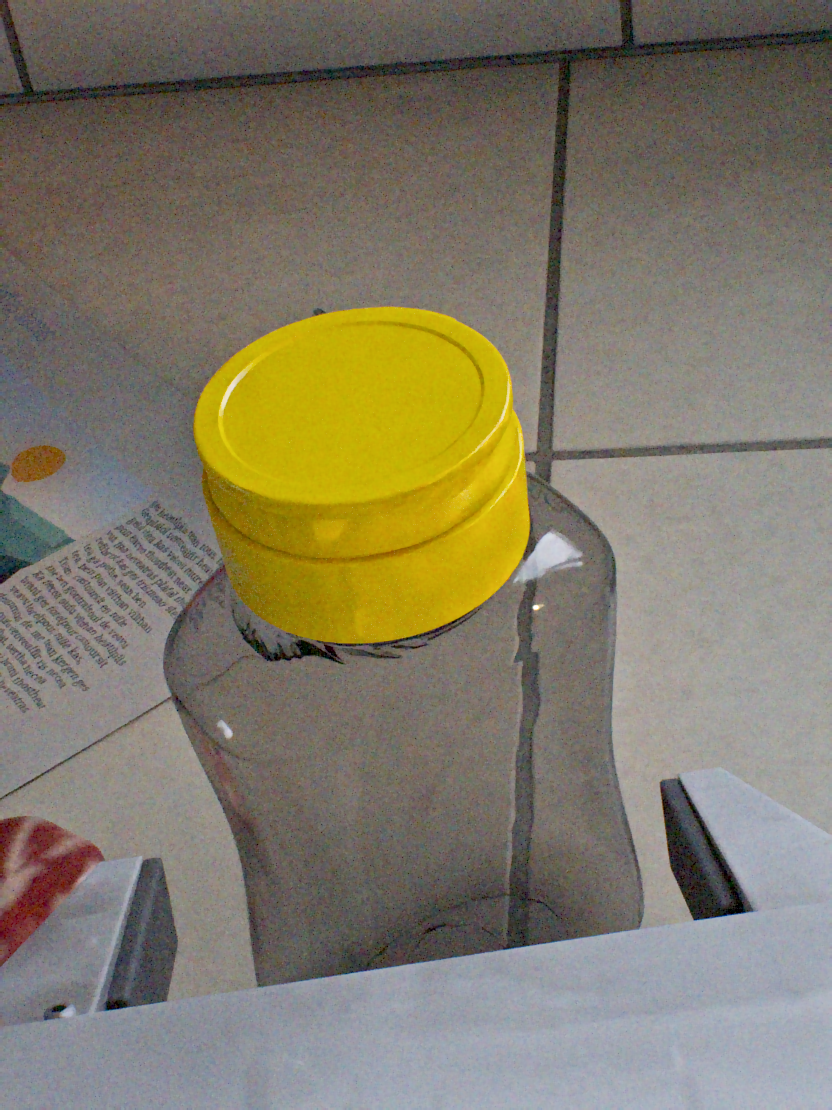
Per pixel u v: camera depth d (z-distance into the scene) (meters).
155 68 0.619
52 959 0.168
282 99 0.607
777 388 0.464
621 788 0.376
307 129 0.591
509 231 0.532
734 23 0.589
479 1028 0.112
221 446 0.255
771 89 0.571
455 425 0.252
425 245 0.532
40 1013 0.157
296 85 0.613
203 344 0.511
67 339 0.521
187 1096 0.110
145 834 0.384
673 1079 0.103
